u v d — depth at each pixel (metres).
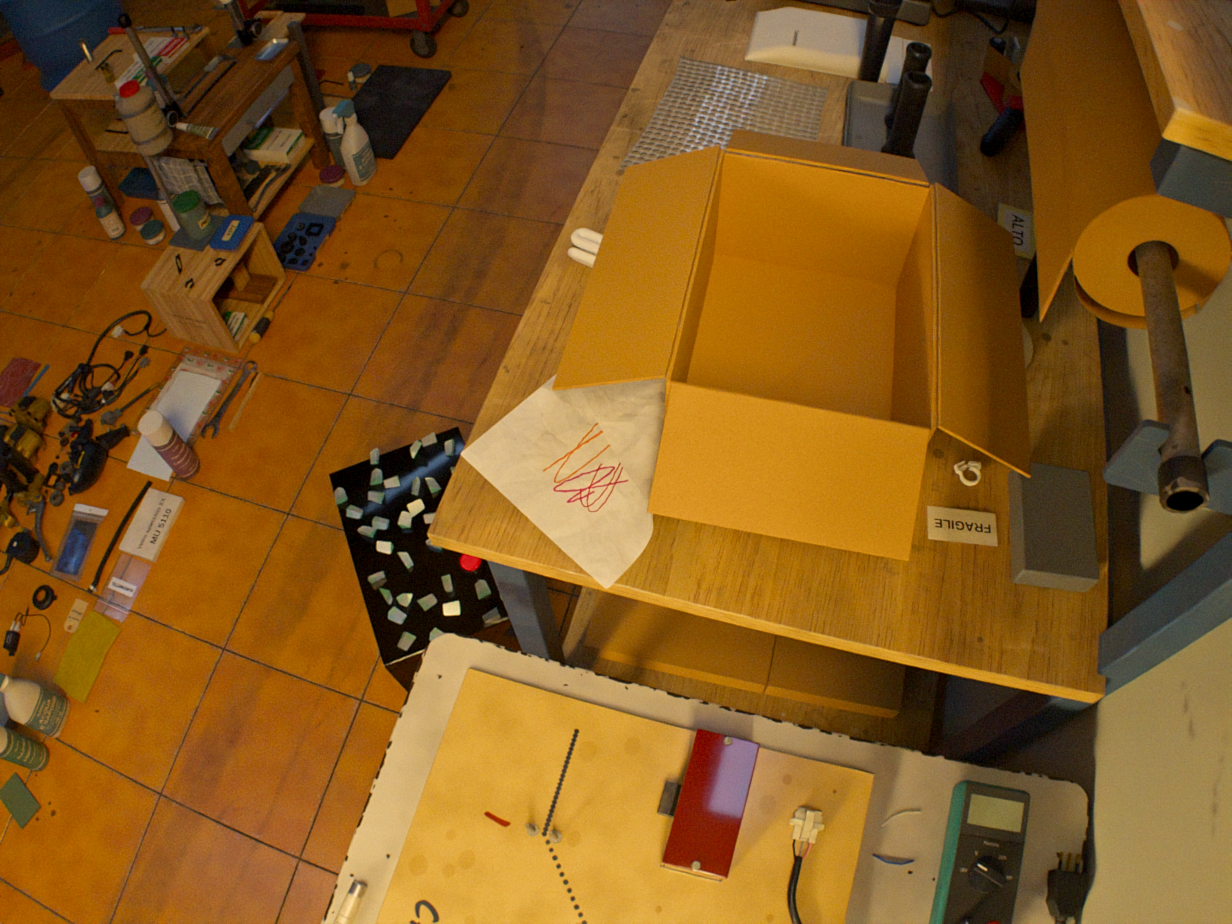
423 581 1.350
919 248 0.808
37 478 1.843
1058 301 0.909
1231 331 0.652
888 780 0.735
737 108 1.103
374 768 1.512
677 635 1.336
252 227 1.992
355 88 2.640
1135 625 0.628
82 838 1.416
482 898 0.678
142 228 2.286
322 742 1.538
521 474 0.807
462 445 1.486
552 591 1.699
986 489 0.783
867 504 0.639
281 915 1.358
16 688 1.401
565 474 0.806
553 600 1.688
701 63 1.164
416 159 2.433
